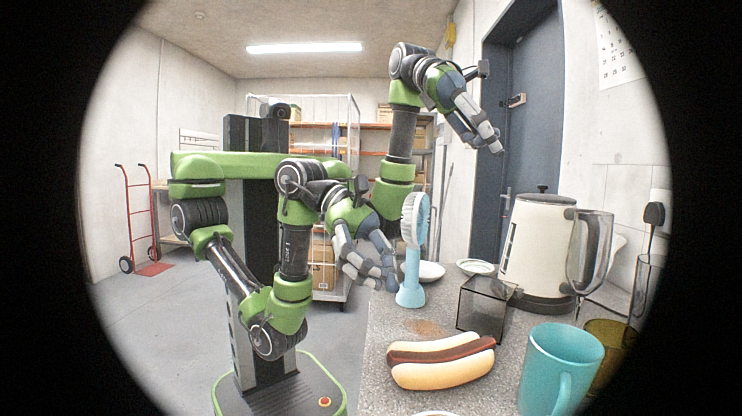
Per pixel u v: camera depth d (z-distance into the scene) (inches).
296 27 107.99
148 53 101.52
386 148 179.39
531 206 19.24
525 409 9.59
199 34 109.18
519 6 46.26
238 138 33.63
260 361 38.56
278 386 39.66
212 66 150.36
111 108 86.83
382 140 178.89
